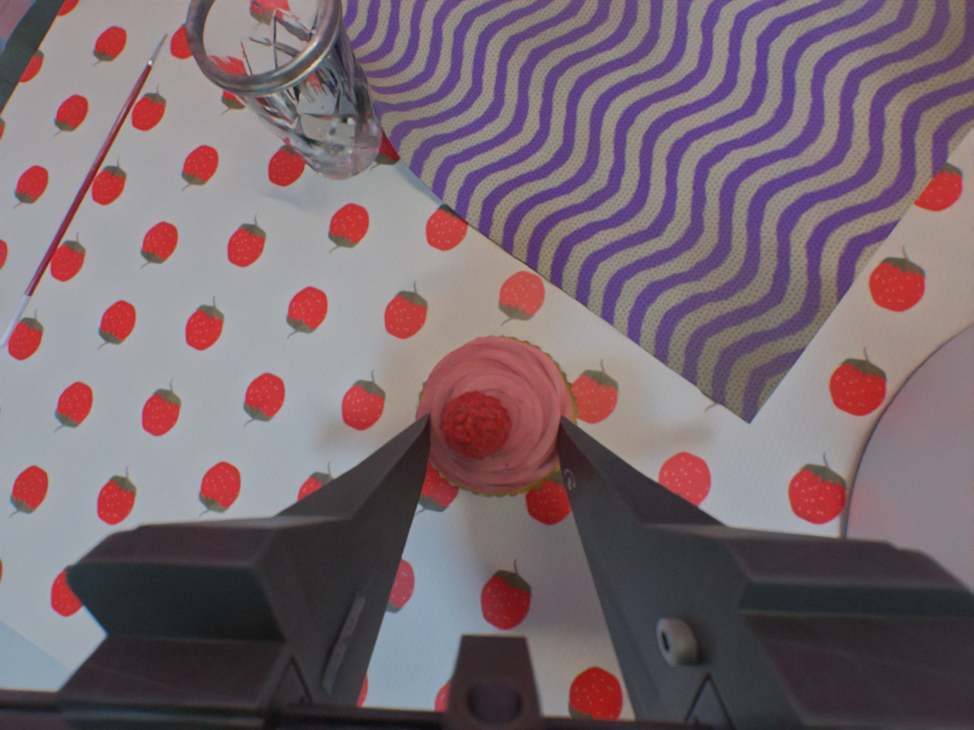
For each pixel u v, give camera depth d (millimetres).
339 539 67
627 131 177
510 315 174
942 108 162
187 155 205
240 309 190
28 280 207
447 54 193
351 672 75
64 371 197
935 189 159
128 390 192
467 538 164
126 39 220
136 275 199
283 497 175
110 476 187
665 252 168
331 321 183
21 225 212
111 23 222
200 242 197
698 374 160
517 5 192
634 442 161
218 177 201
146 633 53
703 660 51
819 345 157
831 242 160
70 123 217
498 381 105
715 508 154
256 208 196
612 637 84
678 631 55
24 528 189
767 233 164
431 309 178
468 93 189
